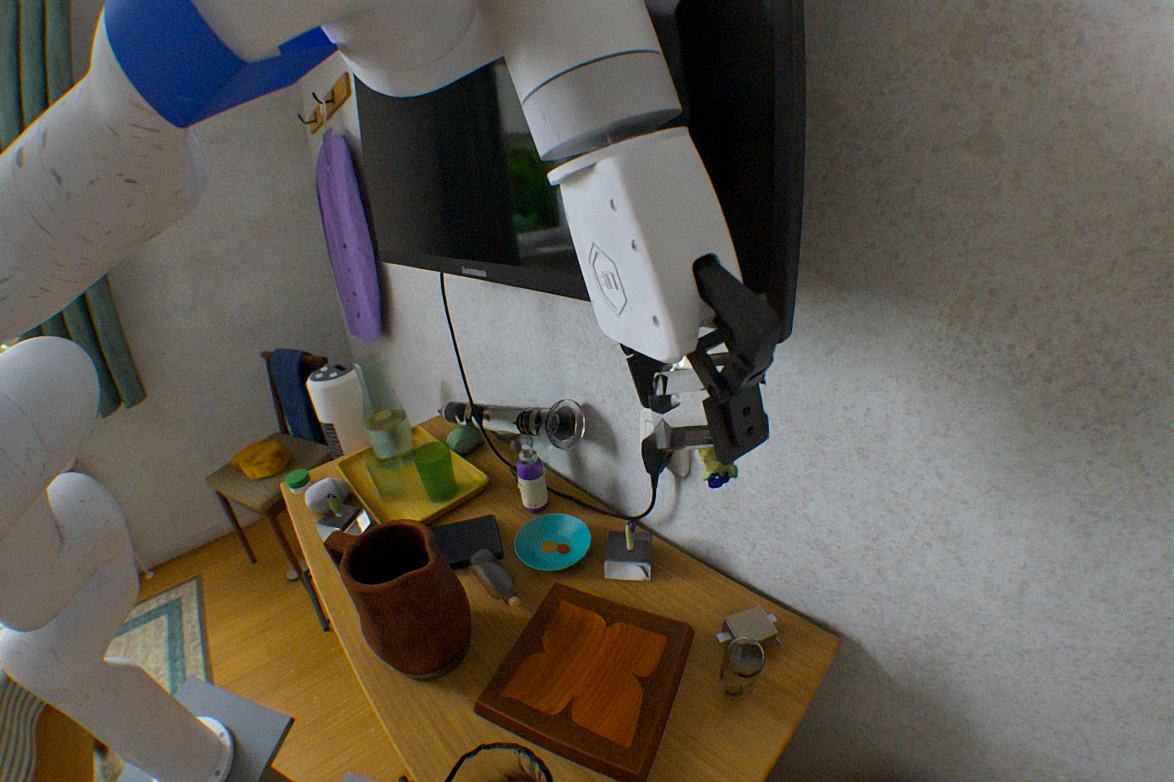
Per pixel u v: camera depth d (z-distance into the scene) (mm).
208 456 1523
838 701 474
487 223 435
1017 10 173
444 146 451
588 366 642
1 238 98
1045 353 236
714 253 179
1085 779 213
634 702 378
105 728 217
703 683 406
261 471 1287
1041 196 209
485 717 377
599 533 642
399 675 422
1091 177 179
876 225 308
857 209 315
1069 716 237
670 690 389
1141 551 191
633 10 156
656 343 196
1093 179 179
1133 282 176
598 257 217
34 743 392
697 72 224
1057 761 243
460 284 859
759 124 211
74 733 558
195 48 85
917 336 310
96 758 605
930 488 331
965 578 319
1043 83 181
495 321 801
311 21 98
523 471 656
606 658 431
